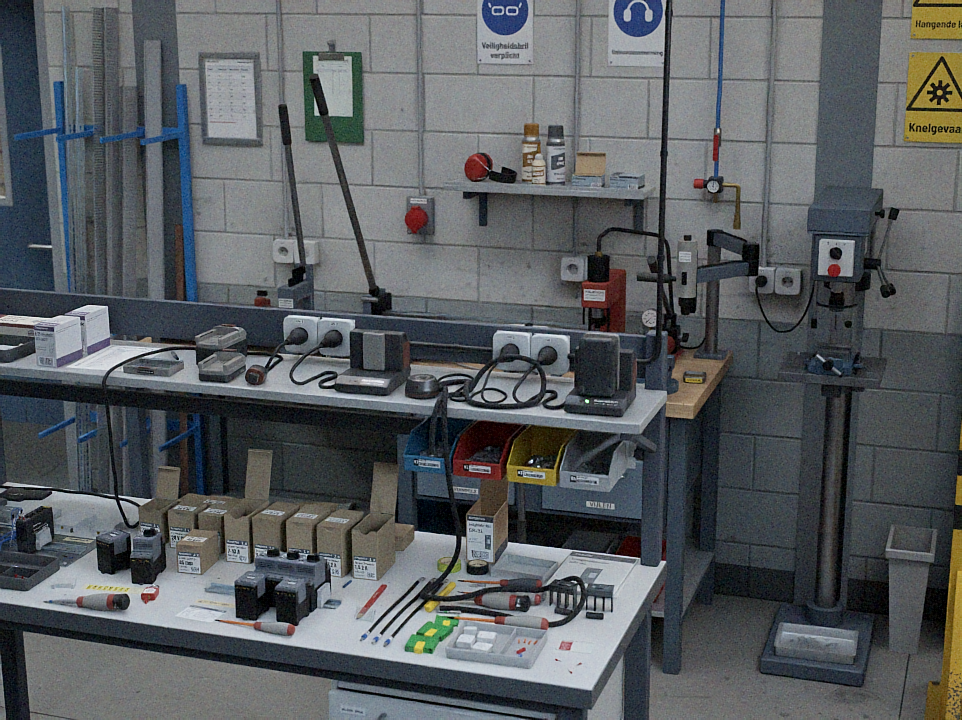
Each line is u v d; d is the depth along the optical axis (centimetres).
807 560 530.2
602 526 552.6
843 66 487.1
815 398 515.7
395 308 558.4
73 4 571.4
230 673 484.9
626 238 524.2
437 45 529.5
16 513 365.0
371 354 325.9
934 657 494.1
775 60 494.1
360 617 307.5
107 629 309.3
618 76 511.8
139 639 307.3
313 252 558.7
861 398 511.2
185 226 571.7
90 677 482.6
